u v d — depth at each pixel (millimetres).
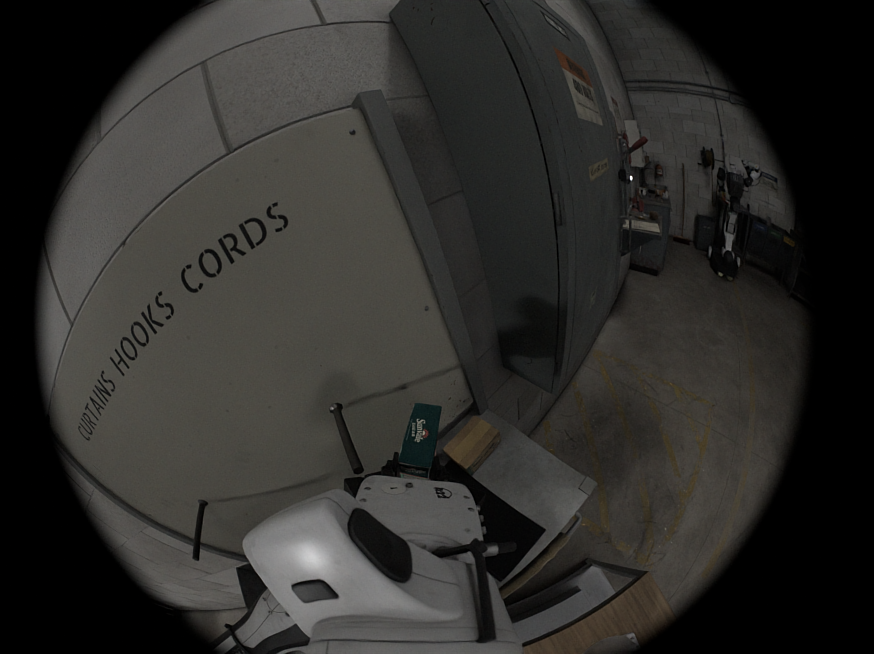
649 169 1857
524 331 491
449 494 150
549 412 1286
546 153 220
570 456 1002
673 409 818
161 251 128
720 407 553
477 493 175
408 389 408
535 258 351
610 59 761
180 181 134
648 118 1289
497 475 438
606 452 906
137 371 126
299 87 170
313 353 283
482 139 275
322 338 285
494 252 425
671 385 932
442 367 441
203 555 211
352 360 322
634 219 1113
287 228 216
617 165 400
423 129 297
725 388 589
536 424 1222
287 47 118
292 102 177
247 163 160
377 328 330
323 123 187
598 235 373
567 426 1156
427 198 351
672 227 2041
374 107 201
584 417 1145
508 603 456
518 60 140
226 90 111
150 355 140
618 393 1138
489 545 101
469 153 313
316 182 215
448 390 478
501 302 502
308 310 263
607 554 457
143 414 132
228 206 166
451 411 515
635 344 1331
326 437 335
